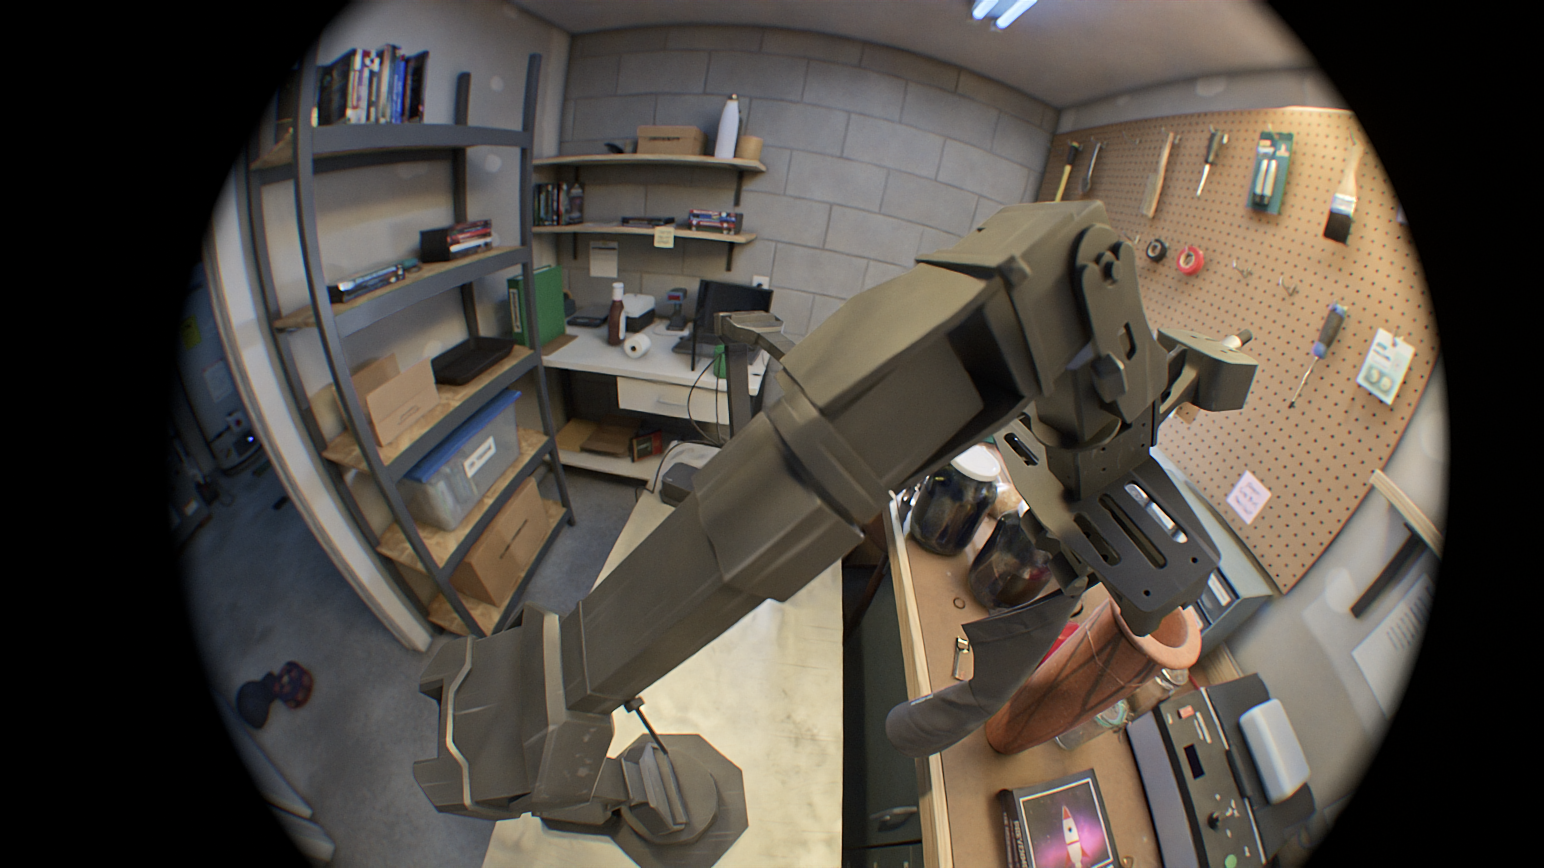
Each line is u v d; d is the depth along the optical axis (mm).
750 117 1240
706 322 1589
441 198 776
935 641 524
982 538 727
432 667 139
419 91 379
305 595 815
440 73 524
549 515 1507
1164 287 718
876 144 1293
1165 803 267
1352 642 199
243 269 224
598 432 1919
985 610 582
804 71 1124
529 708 119
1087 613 594
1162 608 101
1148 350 103
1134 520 128
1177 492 123
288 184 263
